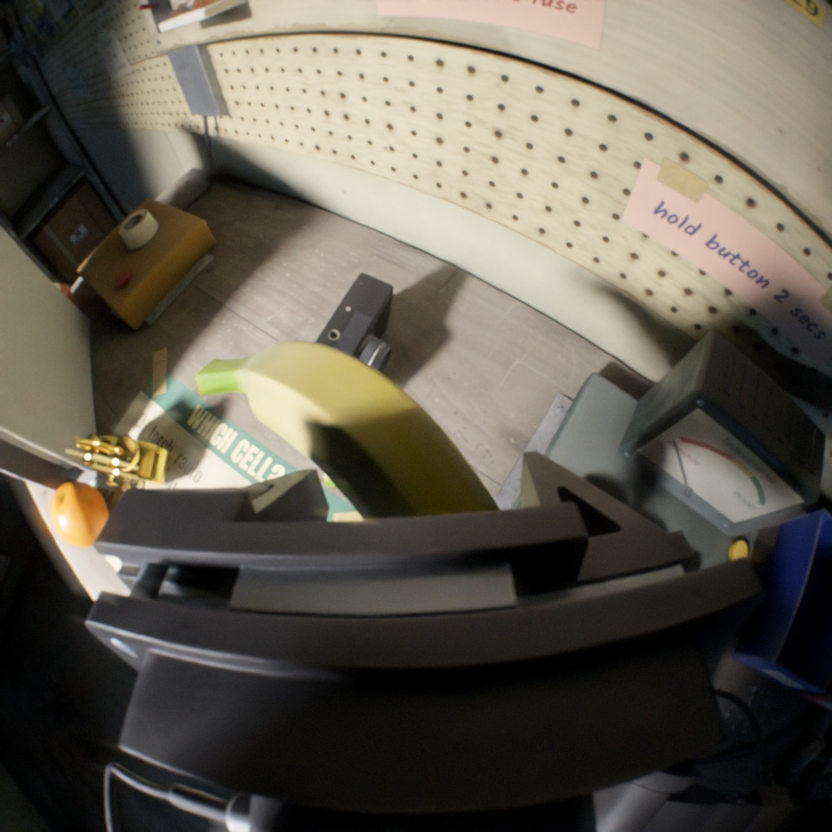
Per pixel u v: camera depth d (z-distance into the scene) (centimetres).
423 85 23.4
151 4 16.8
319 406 10.0
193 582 6.3
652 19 9.3
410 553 5.4
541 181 26.1
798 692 23.1
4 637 97.1
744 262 19.4
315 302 42.4
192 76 29.9
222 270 45.1
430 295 42.2
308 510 10.4
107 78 36.0
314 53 24.0
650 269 26.3
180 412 38.6
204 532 6.0
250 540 5.8
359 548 5.6
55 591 112.1
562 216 27.8
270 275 44.2
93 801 72.7
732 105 10.7
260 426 37.8
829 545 26.6
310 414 10.2
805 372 21.0
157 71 32.0
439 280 42.9
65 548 33.4
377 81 24.8
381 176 35.5
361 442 9.7
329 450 10.4
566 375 38.6
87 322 43.2
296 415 10.5
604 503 9.0
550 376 38.6
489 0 13.2
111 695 98.5
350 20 18.1
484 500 10.3
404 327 40.9
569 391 38.0
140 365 41.0
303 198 48.9
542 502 9.3
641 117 16.6
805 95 6.4
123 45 27.0
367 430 9.9
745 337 24.0
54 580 113.8
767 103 8.8
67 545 33.5
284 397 10.4
